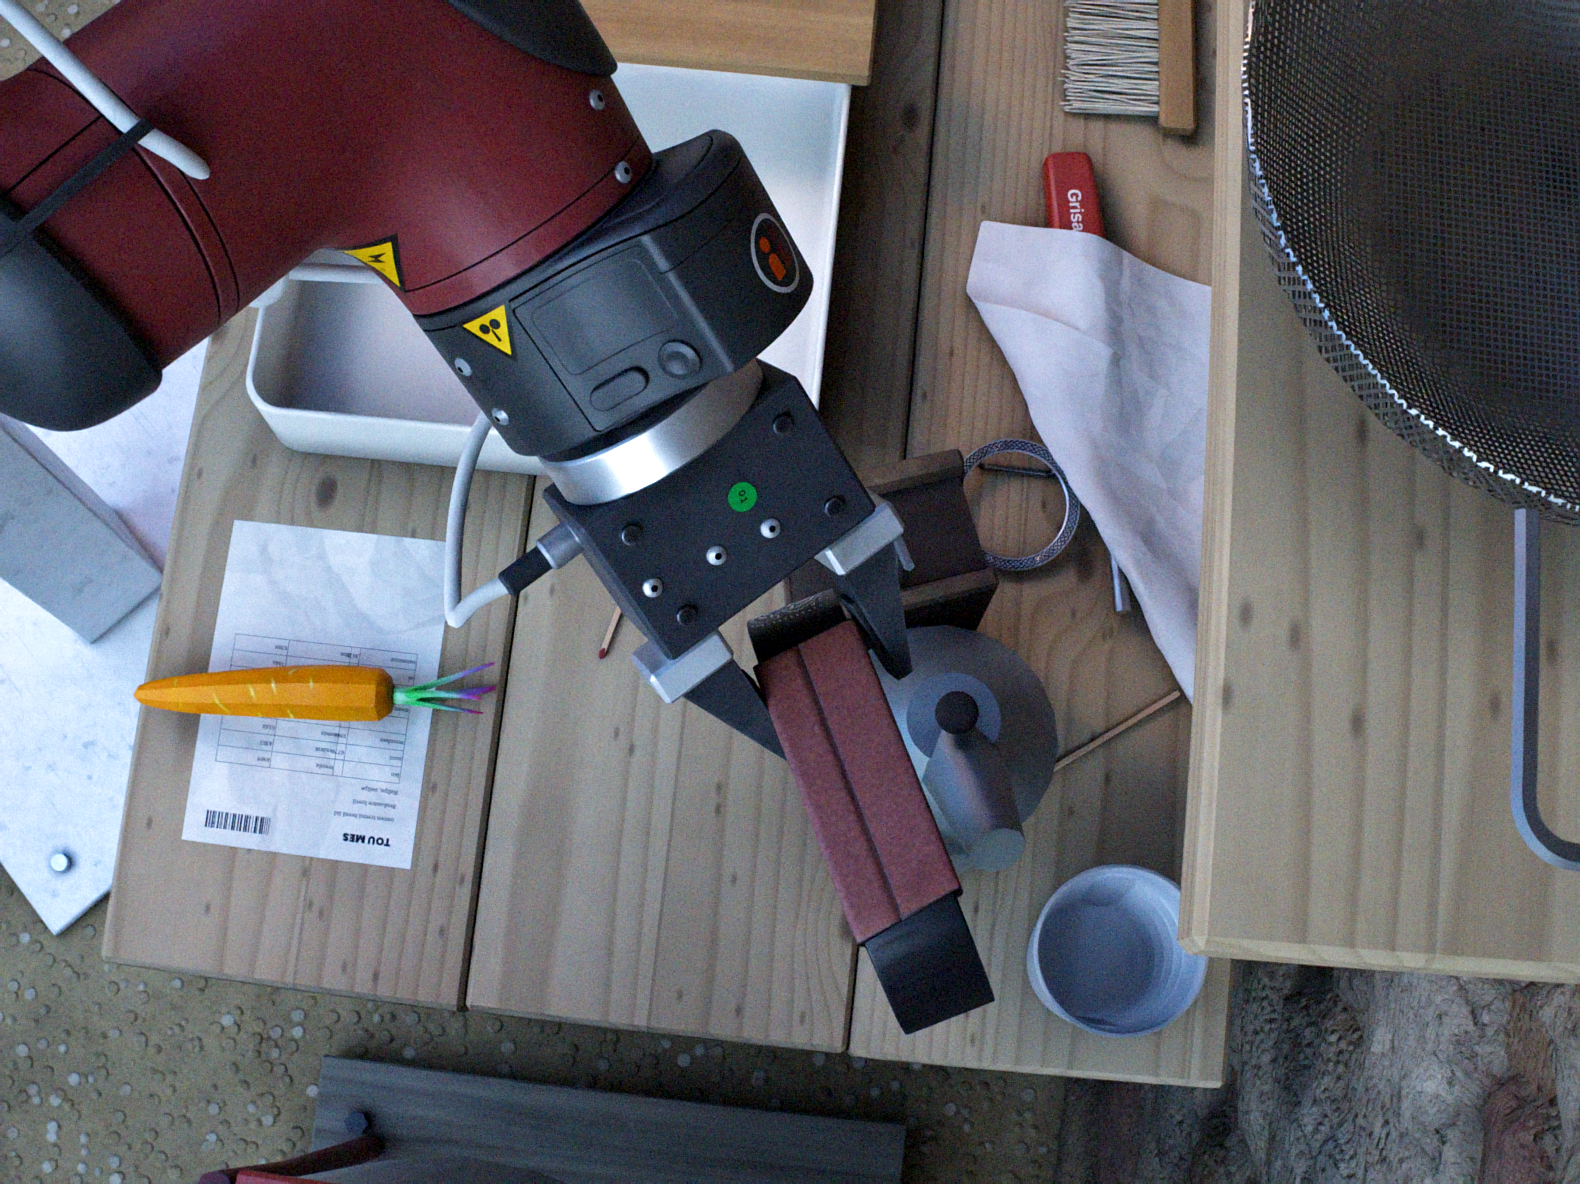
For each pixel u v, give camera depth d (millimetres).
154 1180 1781
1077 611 1058
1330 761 451
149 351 467
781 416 571
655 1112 1753
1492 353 474
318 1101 1752
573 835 1026
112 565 1791
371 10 480
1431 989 885
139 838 1023
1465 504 467
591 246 517
